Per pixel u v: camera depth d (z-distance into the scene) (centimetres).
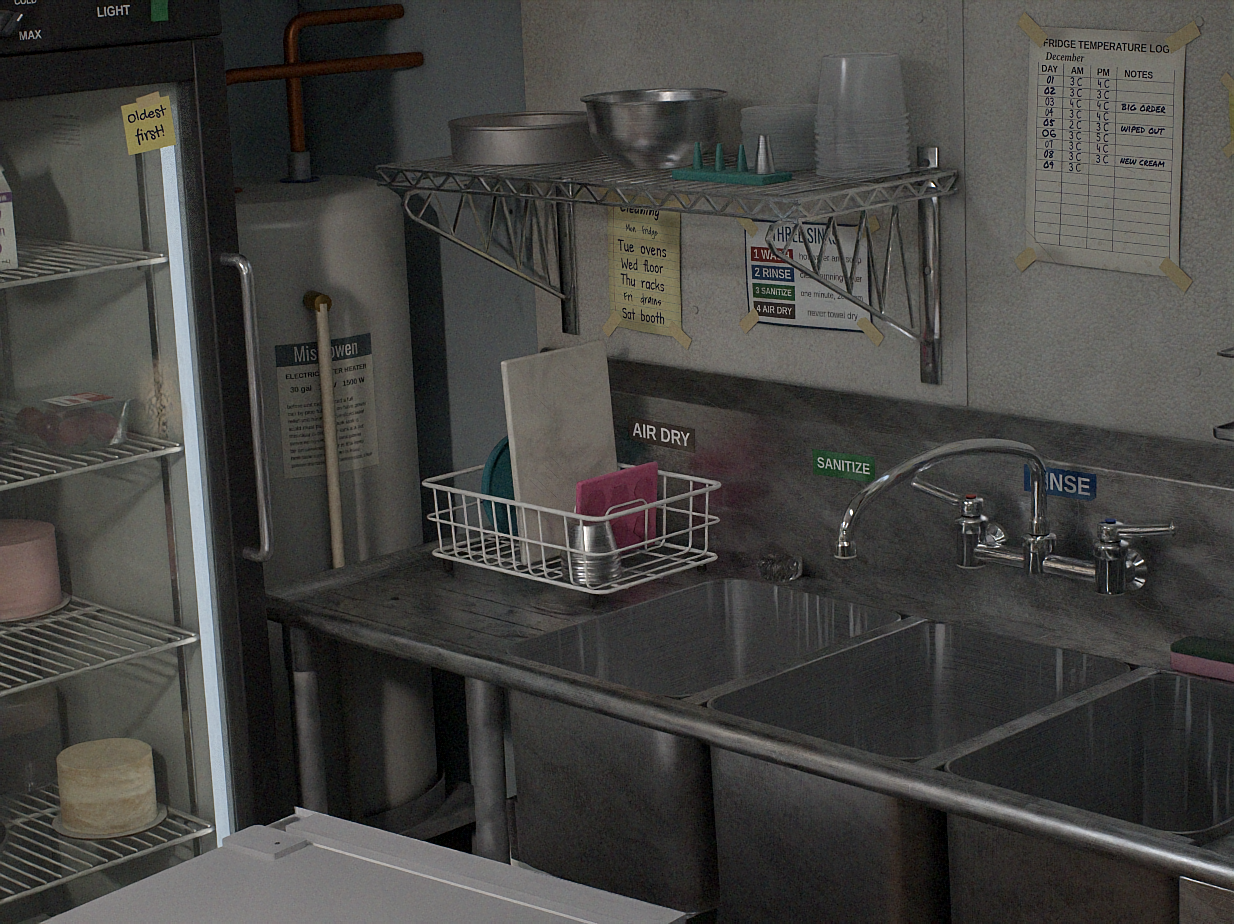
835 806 279.8
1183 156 295.0
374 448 369.0
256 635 334.5
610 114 324.9
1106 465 305.6
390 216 368.0
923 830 274.7
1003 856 264.1
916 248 325.3
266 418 361.0
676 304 357.2
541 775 314.4
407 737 381.6
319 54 403.1
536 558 350.3
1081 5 301.0
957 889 269.9
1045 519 307.5
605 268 366.1
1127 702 293.6
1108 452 306.6
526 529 343.1
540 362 348.8
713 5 342.0
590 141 343.7
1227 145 290.5
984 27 311.4
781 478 343.0
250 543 331.8
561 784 312.1
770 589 340.1
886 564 332.7
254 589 333.3
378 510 371.2
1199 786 296.8
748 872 291.8
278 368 359.5
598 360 356.3
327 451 359.3
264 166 404.5
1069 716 285.7
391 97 392.8
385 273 367.4
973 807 258.7
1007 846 263.5
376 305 366.2
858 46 325.8
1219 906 239.7
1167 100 294.8
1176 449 301.1
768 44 336.4
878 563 333.6
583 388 354.6
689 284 354.9
